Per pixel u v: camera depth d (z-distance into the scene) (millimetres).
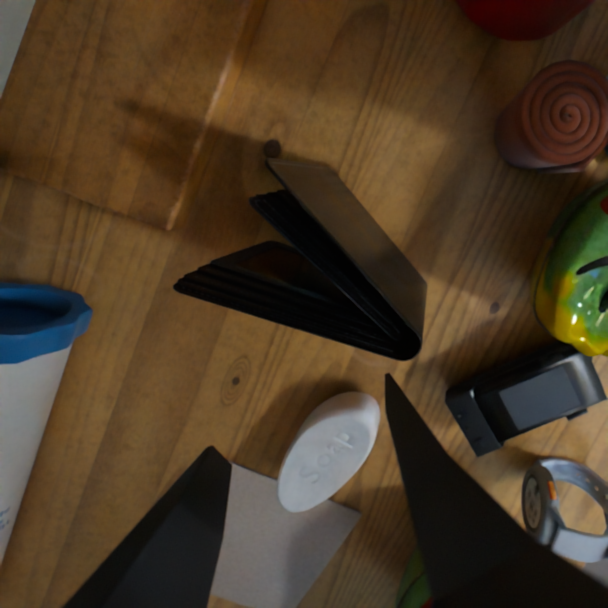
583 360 231
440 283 249
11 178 199
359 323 173
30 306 205
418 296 202
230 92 202
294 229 153
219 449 248
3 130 181
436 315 253
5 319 192
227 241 223
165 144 193
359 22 210
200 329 231
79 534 245
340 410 226
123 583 57
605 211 179
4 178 199
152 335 227
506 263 254
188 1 183
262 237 225
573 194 251
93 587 57
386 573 290
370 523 279
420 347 162
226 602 273
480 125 232
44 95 181
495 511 52
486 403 237
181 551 68
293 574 275
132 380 230
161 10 182
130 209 197
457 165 235
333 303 177
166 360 231
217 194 217
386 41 214
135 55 184
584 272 182
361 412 227
